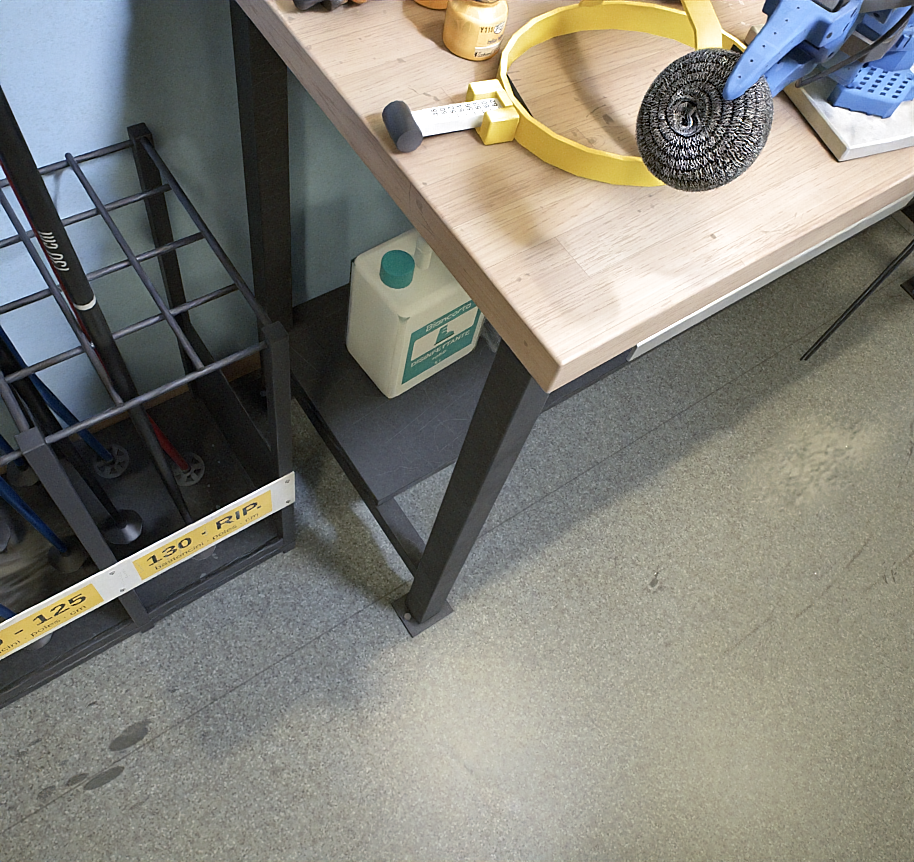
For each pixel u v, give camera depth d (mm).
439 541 1073
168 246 885
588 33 718
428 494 1476
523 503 1499
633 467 1575
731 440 1643
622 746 1322
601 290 580
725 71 456
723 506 1567
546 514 1496
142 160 966
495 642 1368
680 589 1470
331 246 1371
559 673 1361
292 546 1372
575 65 694
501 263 576
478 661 1348
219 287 1281
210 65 950
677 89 471
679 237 618
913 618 1520
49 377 1213
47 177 940
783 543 1550
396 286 1138
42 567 1260
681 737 1344
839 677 1440
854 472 1656
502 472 881
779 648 1447
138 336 1259
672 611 1447
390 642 1339
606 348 573
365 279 1158
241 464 1393
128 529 1230
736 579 1498
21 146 497
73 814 1151
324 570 1378
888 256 1977
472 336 1337
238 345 1440
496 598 1404
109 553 995
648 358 1707
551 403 1372
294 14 665
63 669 1202
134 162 995
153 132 977
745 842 1283
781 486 1610
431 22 690
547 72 684
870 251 1974
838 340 1820
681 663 1404
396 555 1411
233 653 1290
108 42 854
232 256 1241
